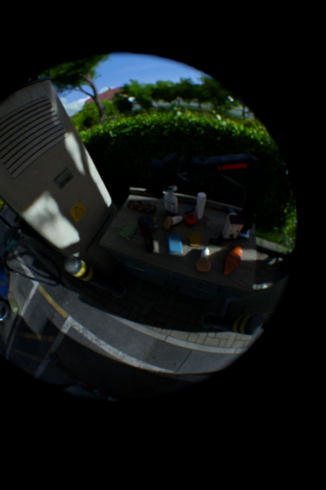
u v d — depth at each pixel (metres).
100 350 0.989
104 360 0.894
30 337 1.171
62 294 1.561
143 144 1.431
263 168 0.654
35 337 1.172
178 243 0.614
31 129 0.404
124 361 0.852
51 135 0.515
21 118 0.322
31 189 0.534
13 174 0.425
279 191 0.584
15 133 0.342
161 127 1.095
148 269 0.813
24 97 0.251
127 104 7.160
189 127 0.948
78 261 0.731
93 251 1.067
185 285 0.753
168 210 0.746
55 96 0.393
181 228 0.685
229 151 0.858
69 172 0.703
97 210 1.000
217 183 1.213
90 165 0.825
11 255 2.544
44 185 0.593
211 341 0.707
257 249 1.009
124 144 1.538
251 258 0.426
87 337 1.121
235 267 0.425
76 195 0.798
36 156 0.493
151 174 1.698
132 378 0.671
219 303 0.934
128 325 1.127
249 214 0.400
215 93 3.209
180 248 0.596
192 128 0.979
